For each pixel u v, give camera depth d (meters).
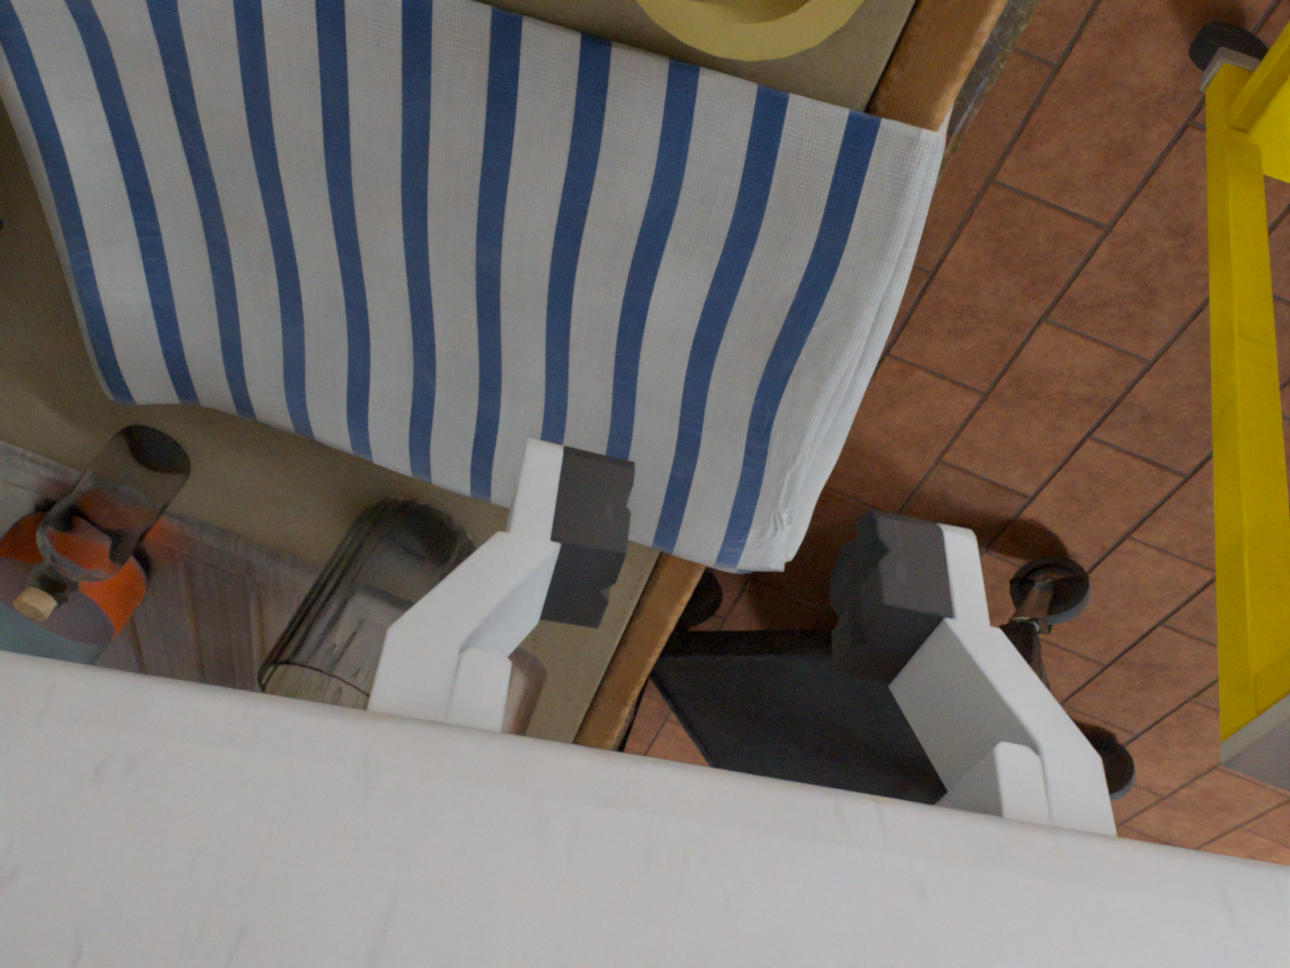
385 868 0.098
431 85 0.353
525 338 0.424
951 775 0.148
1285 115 0.961
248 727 0.103
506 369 0.439
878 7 0.302
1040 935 0.110
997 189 1.328
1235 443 0.757
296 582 0.621
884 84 0.318
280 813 0.099
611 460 0.146
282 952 0.093
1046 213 1.333
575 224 0.377
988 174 1.318
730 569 0.500
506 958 0.096
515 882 0.100
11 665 0.102
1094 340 1.448
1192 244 1.311
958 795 0.137
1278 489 0.732
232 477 0.564
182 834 0.096
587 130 0.348
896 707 1.843
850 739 1.959
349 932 0.095
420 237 0.401
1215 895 0.117
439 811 0.103
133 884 0.093
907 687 0.153
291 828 0.099
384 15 0.340
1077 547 1.732
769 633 1.856
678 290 0.385
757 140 0.334
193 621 0.705
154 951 0.090
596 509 0.140
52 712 0.100
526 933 0.098
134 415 0.548
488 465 0.485
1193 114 1.204
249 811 0.099
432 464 0.495
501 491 0.495
